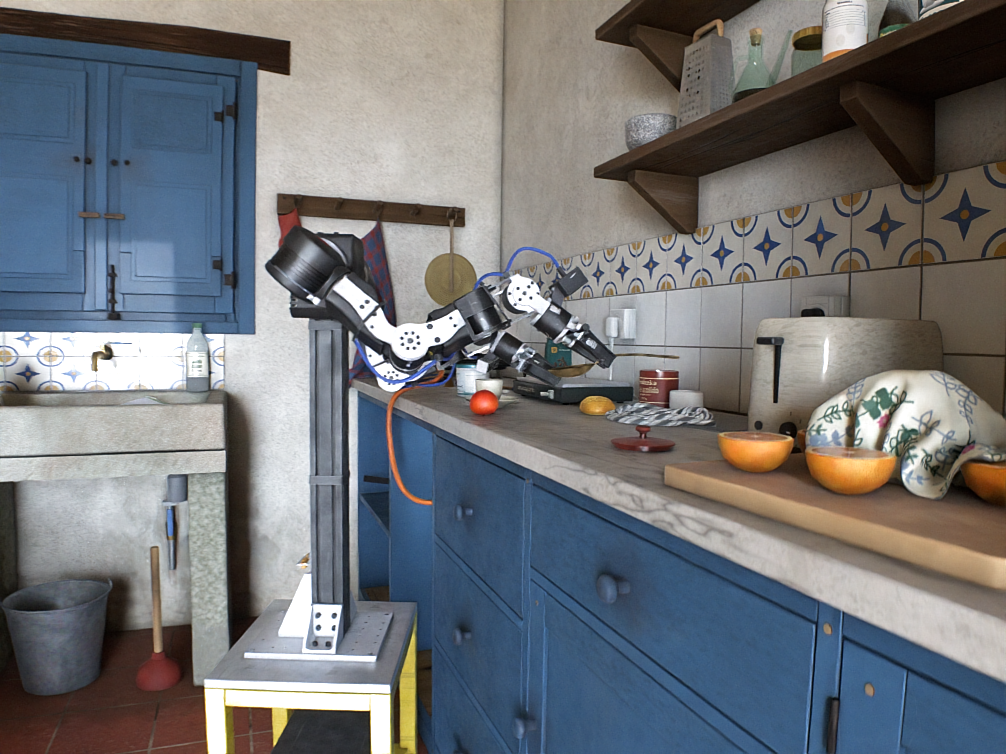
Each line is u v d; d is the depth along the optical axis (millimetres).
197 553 1951
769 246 1356
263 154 2423
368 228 2581
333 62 2497
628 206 1867
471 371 1760
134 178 2224
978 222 954
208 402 1977
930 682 428
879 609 438
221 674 1128
